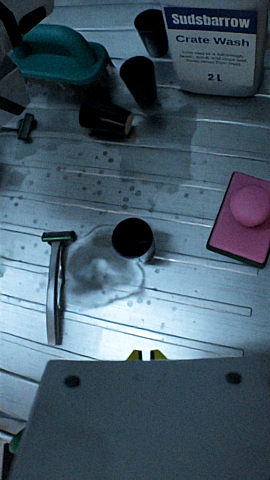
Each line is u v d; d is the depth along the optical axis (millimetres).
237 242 407
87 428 116
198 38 381
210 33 370
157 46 486
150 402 128
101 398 130
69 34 442
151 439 111
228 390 133
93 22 559
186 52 408
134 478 96
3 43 297
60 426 116
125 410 124
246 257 404
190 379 140
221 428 114
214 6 333
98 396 131
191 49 401
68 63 495
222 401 127
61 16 579
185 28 371
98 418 120
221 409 123
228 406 124
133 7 550
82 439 111
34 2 301
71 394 132
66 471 98
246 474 95
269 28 488
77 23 566
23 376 445
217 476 95
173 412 123
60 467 100
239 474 95
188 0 333
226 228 414
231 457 102
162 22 476
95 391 134
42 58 508
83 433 113
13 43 307
